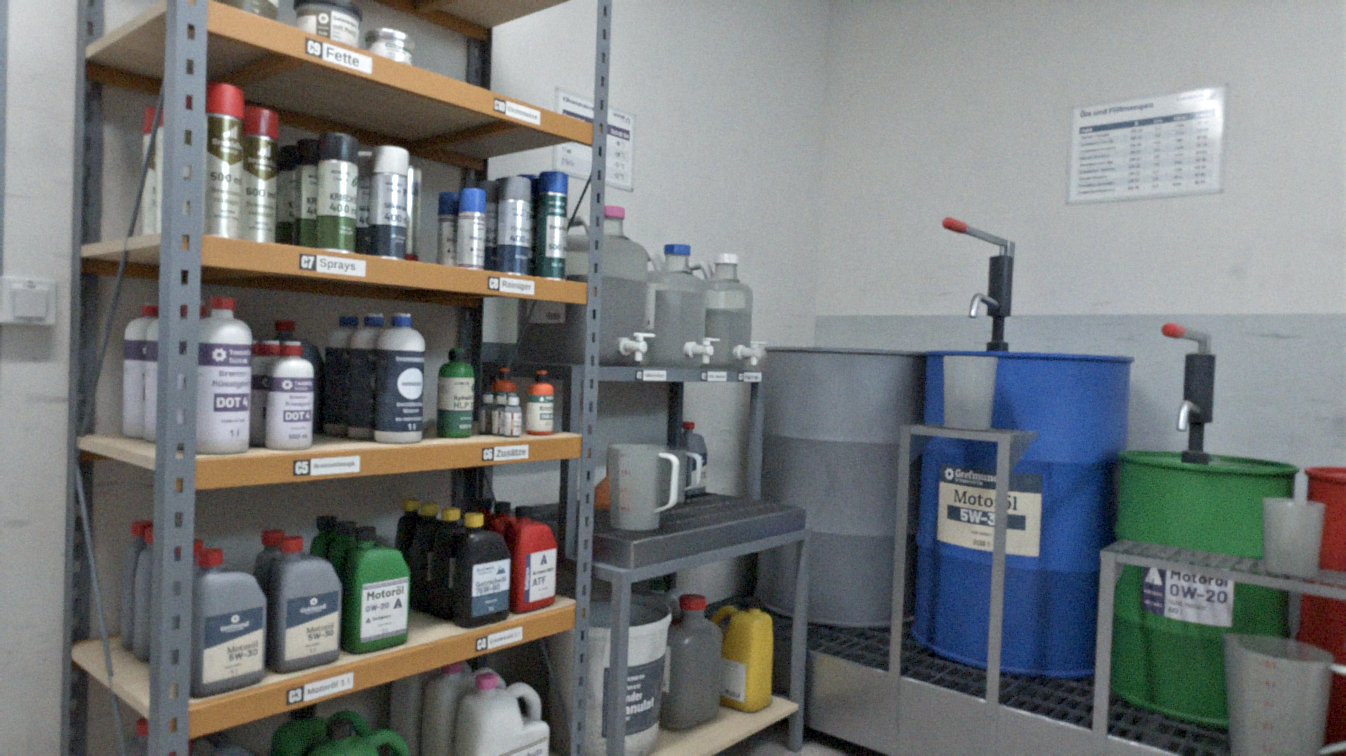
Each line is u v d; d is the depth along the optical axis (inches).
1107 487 93.69
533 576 71.60
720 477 118.79
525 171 90.53
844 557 107.61
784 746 98.47
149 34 53.56
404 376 61.76
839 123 133.40
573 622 73.71
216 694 52.62
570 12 94.31
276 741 62.87
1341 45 93.83
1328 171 94.47
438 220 68.18
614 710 74.26
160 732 49.12
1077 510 92.35
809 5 130.64
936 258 123.18
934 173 123.46
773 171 125.30
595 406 74.35
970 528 95.70
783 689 100.55
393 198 60.43
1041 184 113.95
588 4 96.28
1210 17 101.73
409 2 77.78
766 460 115.84
